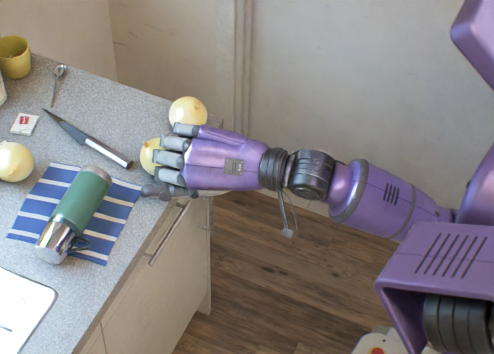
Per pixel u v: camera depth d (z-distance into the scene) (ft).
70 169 7.077
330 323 9.722
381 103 9.289
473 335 4.361
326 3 8.661
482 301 4.346
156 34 9.564
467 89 8.695
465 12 4.216
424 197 6.446
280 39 9.239
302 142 10.222
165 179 6.543
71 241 6.488
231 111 9.878
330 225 10.501
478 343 4.364
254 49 9.494
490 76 4.253
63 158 7.151
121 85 7.640
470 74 8.552
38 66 7.759
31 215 6.809
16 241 6.669
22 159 6.823
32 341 6.178
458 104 8.874
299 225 10.495
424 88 8.908
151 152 6.856
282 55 9.387
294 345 9.557
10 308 6.607
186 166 6.370
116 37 9.863
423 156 9.582
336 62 9.144
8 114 7.422
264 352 9.502
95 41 9.569
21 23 8.158
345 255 10.252
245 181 6.403
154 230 6.812
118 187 6.981
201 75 9.727
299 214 10.590
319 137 10.045
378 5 8.424
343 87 9.350
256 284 10.003
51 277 6.486
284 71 9.541
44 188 6.962
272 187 6.367
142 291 7.470
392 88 9.081
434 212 6.445
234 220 10.525
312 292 9.952
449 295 4.469
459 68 8.555
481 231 4.434
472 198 4.590
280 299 9.892
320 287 9.992
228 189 6.448
